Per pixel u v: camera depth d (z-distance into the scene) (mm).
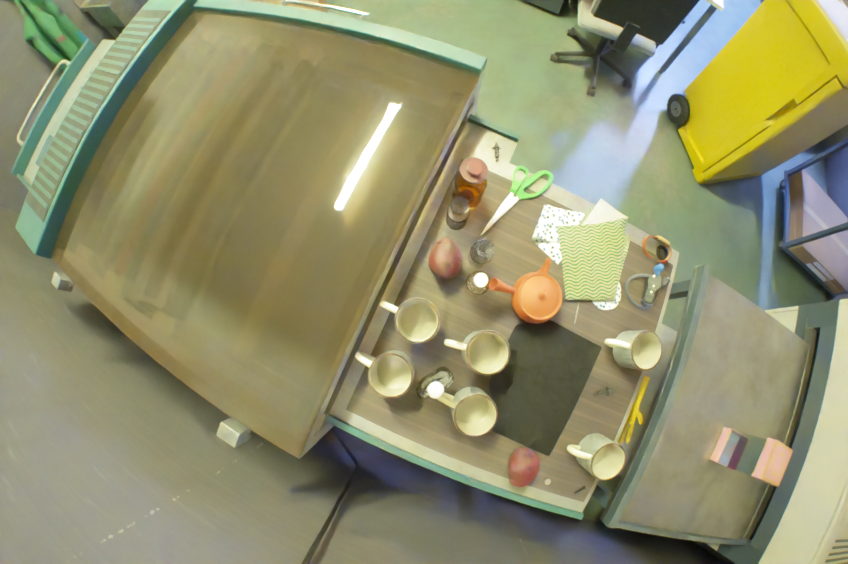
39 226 624
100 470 463
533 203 815
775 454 511
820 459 529
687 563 1059
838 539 342
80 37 1170
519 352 758
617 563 1013
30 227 624
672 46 1988
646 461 690
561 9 2009
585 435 725
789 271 1702
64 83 926
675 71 1942
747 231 1745
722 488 693
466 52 729
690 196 1777
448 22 1965
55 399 524
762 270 1703
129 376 883
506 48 1929
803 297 1670
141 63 738
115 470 498
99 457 493
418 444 726
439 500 1210
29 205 632
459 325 769
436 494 1256
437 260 721
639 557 1094
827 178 1828
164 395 932
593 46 1815
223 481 722
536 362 754
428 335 758
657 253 788
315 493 902
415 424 733
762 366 752
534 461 662
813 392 670
